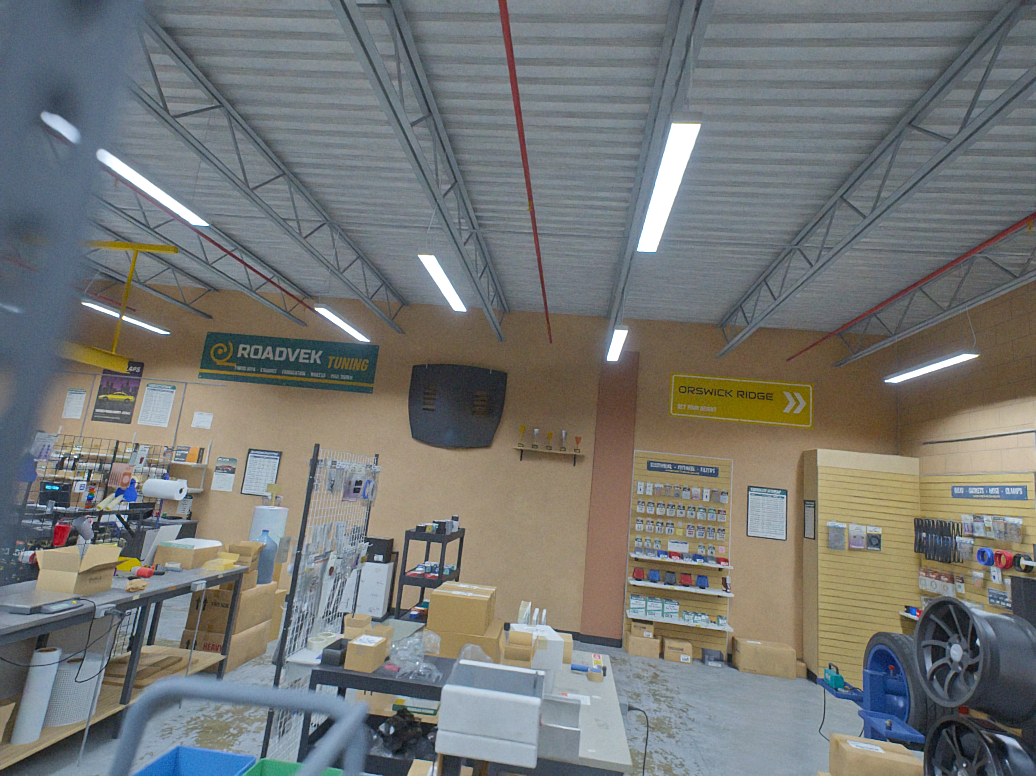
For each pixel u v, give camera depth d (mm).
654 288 6568
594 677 3180
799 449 7247
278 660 3162
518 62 3291
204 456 8004
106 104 172
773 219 4731
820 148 3808
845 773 2913
